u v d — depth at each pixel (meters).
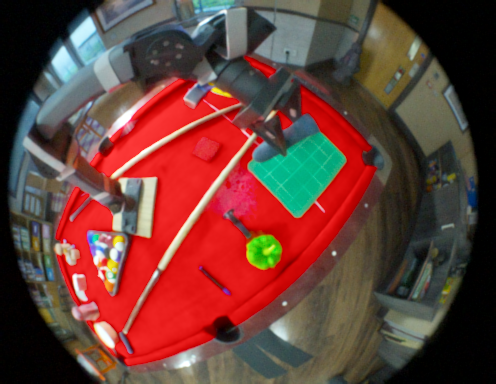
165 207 0.466
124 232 0.447
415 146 1.319
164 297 0.396
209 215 0.458
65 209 0.432
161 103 0.577
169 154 0.509
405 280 0.743
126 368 0.210
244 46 0.129
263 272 0.416
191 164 0.497
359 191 0.424
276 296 0.363
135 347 0.314
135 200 0.444
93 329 0.271
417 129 1.114
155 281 0.394
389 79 1.089
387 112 1.523
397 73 1.369
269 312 0.352
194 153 0.495
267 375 0.785
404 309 0.494
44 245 0.834
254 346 0.924
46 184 0.775
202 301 0.396
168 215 0.460
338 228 0.401
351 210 0.411
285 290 0.367
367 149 0.487
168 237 0.444
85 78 0.063
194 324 0.373
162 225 0.453
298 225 0.445
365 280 1.028
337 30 0.951
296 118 0.255
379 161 0.470
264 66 0.571
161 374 0.717
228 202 0.466
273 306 0.356
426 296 0.346
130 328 0.346
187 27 0.901
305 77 0.501
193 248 0.436
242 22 0.093
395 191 1.221
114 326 0.336
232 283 0.410
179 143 0.518
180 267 0.422
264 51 1.334
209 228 0.449
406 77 0.749
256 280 0.411
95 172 0.241
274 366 0.830
